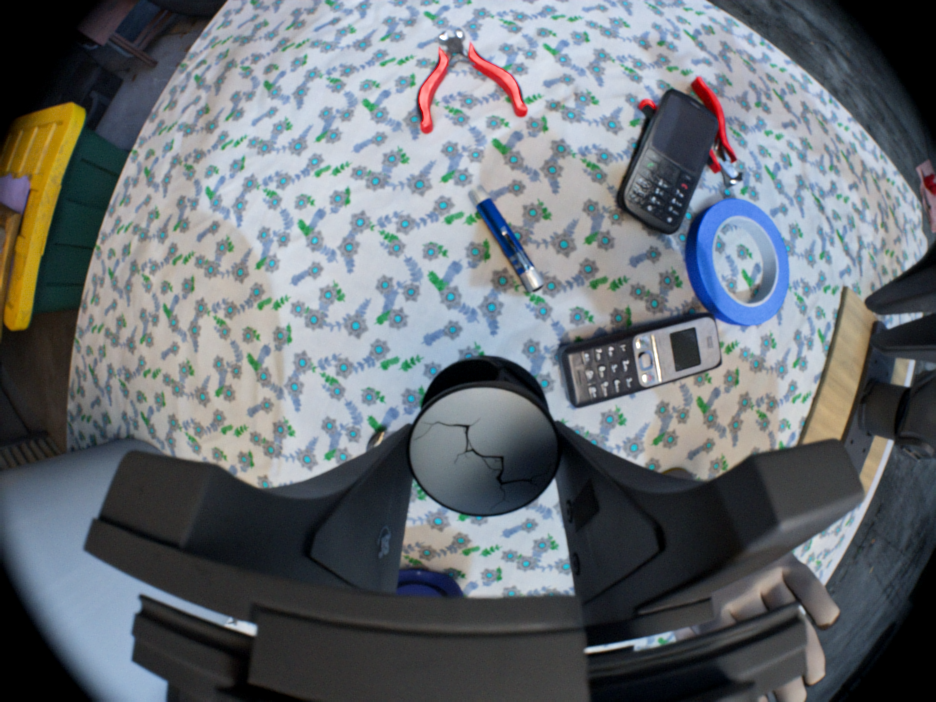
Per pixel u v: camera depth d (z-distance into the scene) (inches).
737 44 10.68
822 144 10.82
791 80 10.64
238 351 12.24
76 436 12.95
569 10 10.97
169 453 12.65
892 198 10.67
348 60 11.42
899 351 2.21
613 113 11.28
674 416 11.89
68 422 12.94
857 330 10.98
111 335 12.45
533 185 11.58
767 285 11.04
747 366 11.69
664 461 12.00
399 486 4.76
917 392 7.28
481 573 12.47
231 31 11.37
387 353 12.06
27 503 5.12
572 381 11.00
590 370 10.90
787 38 37.27
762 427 11.80
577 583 4.14
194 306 12.20
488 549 12.39
